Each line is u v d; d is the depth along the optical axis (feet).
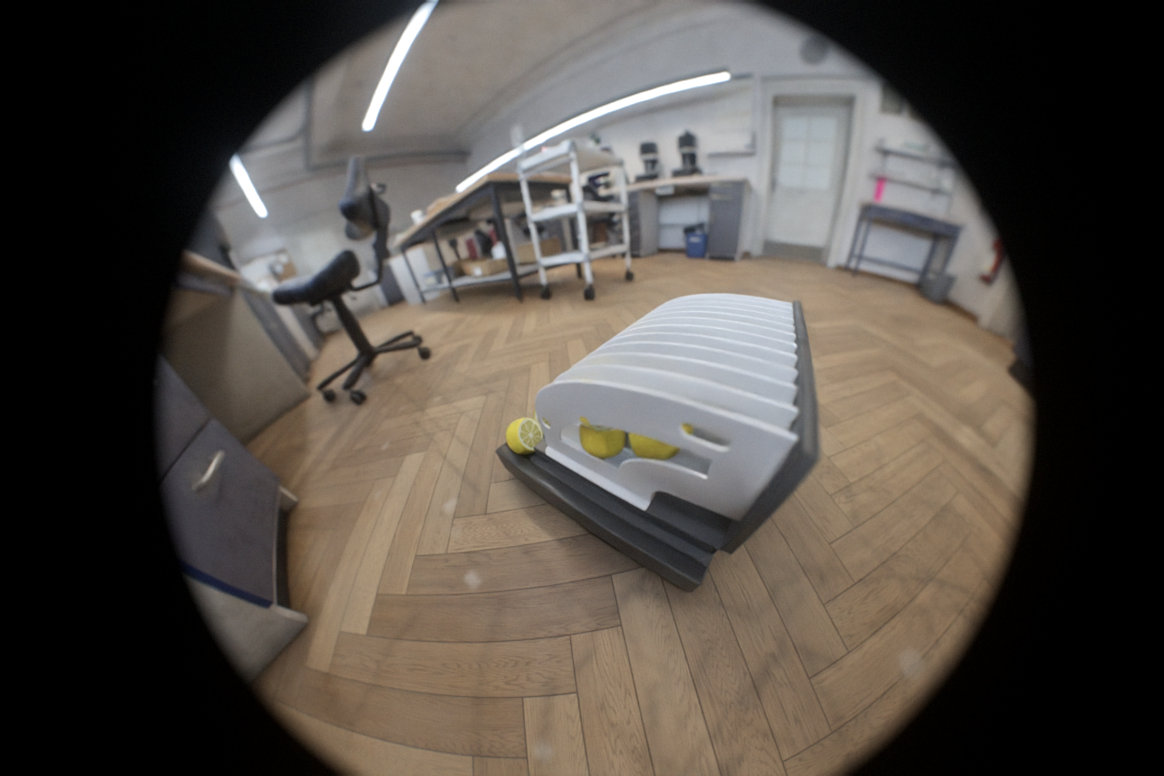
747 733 0.452
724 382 0.647
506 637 0.827
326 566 1.039
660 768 0.421
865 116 3.348
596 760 0.463
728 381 0.637
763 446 0.464
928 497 0.856
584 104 8.149
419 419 2.185
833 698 0.440
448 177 13.648
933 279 3.876
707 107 6.131
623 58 5.871
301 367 3.874
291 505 1.389
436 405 2.340
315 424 2.514
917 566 0.646
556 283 6.743
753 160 6.716
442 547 1.171
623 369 0.730
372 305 13.366
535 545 1.160
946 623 0.410
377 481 1.595
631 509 0.973
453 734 0.512
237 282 1.873
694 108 6.389
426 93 6.278
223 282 1.487
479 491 1.458
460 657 0.753
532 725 0.563
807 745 0.354
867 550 0.805
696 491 0.702
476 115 9.650
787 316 0.937
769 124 5.438
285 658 0.571
